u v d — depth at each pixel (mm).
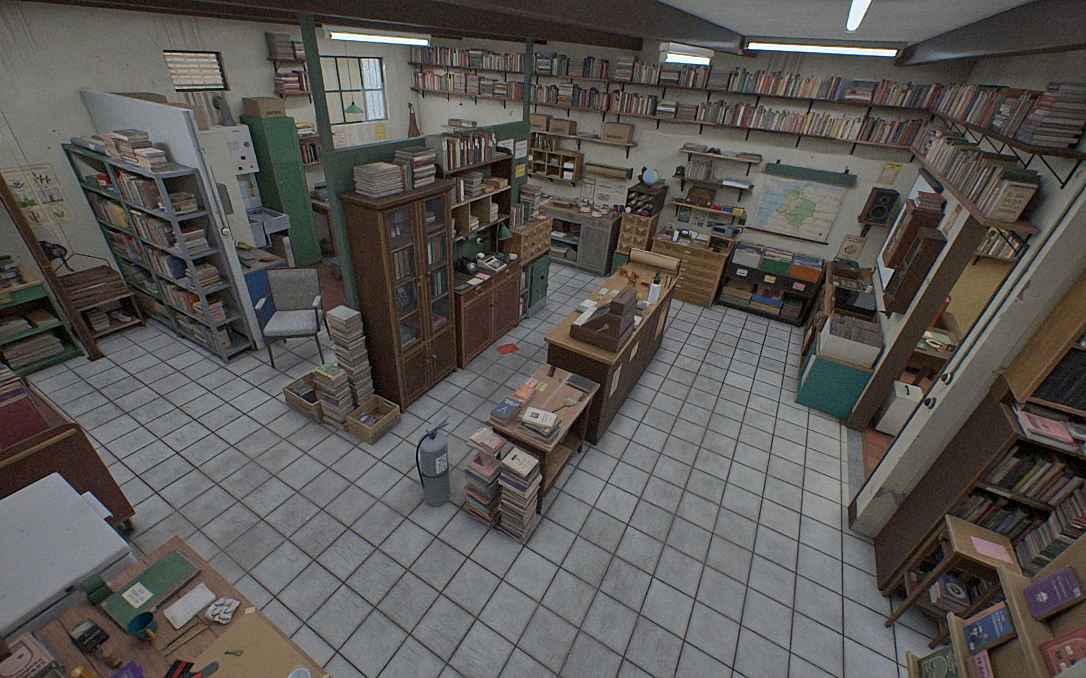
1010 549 2422
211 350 4744
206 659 1785
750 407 4594
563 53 6514
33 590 1916
